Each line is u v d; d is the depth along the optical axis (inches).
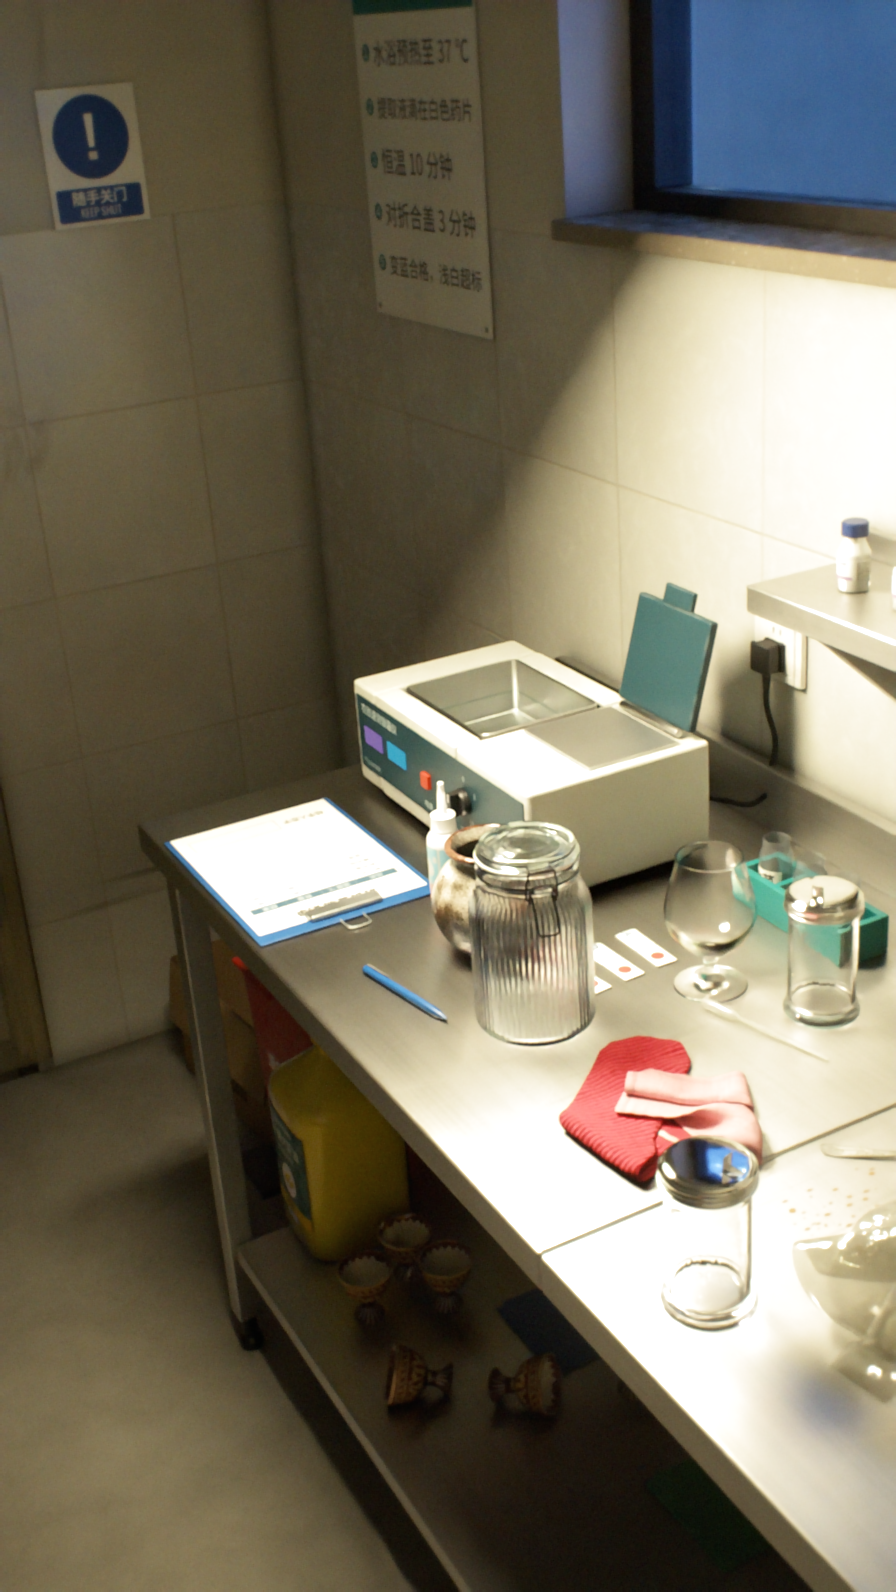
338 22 101.92
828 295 70.16
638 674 80.01
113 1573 86.37
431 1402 84.67
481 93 89.81
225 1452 93.14
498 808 76.05
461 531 104.45
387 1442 82.51
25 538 114.66
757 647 78.16
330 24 102.89
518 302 91.82
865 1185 57.32
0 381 110.47
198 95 110.26
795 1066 63.88
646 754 76.23
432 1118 62.54
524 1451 81.39
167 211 111.80
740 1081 62.38
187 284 114.02
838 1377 49.57
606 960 71.69
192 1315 103.22
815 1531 44.72
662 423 82.84
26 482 113.43
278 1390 97.07
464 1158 60.23
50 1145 120.08
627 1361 51.43
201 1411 96.02
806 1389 49.24
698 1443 48.60
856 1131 60.03
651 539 86.24
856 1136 59.77
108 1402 97.17
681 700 77.23
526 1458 80.99
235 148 112.49
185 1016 122.70
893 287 65.44
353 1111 91.46
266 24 110.74
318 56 105.35
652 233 78.13
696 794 77.76
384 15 96.37
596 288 84.93
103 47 106.60
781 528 76.74
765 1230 55.62
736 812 83.77
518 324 92.39
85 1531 88.92
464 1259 90.79
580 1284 53.92
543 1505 78.39
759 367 75.26
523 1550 76.20
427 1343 88.43
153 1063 128.64
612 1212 56.99
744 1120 59.43
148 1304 104.39
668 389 81.70
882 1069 63.31
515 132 87.87
